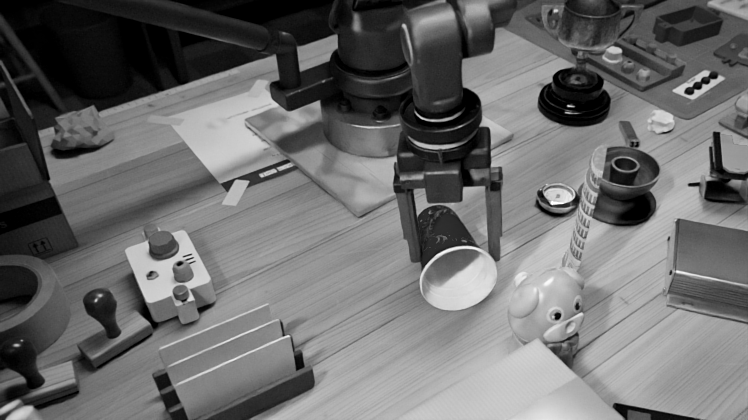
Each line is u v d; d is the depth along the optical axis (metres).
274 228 0.811
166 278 0.702
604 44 0.898
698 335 0.697
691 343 0.690
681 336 0.696
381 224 0.818
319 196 0.855
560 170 0.895
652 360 0.674
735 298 0.710
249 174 0.885
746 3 1.229
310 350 0.681
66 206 0.838
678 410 0.633
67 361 0.672
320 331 0.698
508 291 0.739
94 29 2.533
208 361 0.601
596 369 0.666
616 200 0.834
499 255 0.696
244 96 1.021
